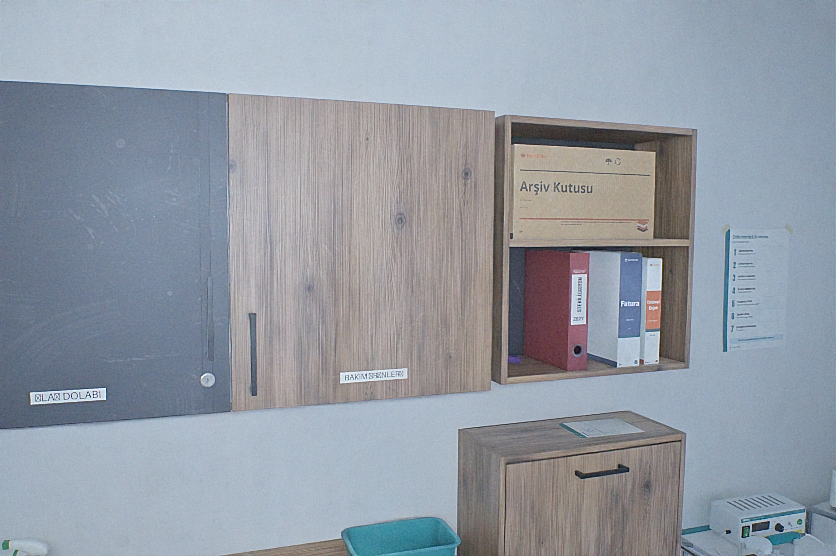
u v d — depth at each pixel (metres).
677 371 2.315
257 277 1.493
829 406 2.588
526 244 1.771
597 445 1.894
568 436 1.972
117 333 1.402
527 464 1.821
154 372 1.433
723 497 2.431
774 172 2.403
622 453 1.926
